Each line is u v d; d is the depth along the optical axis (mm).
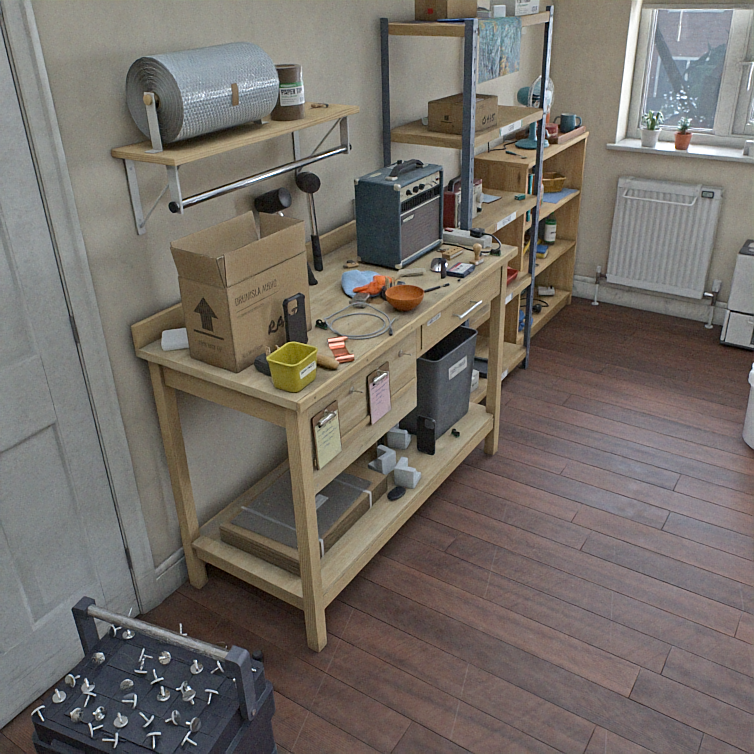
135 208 2077
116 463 2228
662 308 4402
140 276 2154
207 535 2517
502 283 2857
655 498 2934
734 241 4051
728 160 3874
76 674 1865
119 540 2328
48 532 2101
